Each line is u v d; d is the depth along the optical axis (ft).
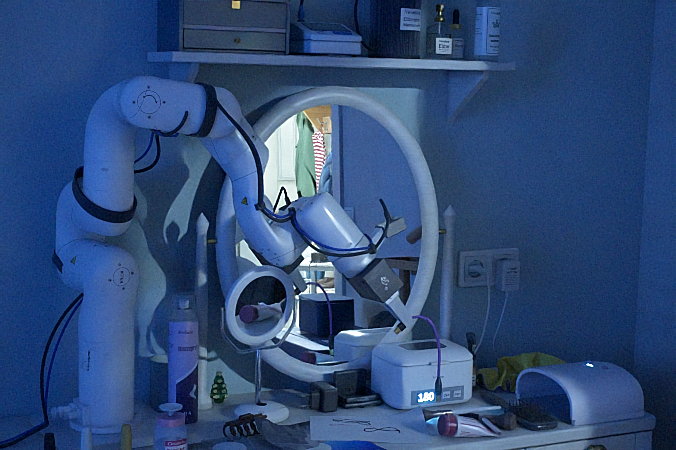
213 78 6.919
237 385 7.257
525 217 8.046
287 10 6.581
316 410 6.882
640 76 8.321
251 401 6.804
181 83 5.931
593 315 8.425
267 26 6.537
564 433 6.618
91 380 6.186
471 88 7.348
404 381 6.862
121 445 5.603
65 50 6.516
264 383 7.337
